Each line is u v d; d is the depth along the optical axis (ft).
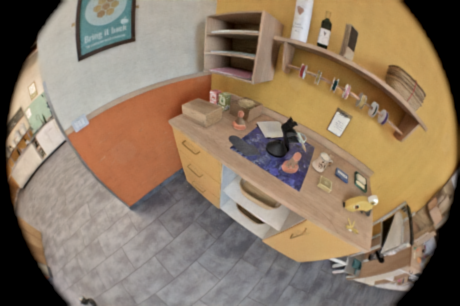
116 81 1.699
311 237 1.686
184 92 3.374
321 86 2.074
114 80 1.648
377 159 1.736
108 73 1.451
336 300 1.216
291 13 1.458
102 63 1.218
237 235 3.612
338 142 2.381
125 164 2.808
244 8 1.876
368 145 1.832
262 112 3.340
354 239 1.052
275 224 2.542
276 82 2.697
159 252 2.786
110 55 1.262
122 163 2.710
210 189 3.362
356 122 1.874
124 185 2.996
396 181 1.362
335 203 1.558
